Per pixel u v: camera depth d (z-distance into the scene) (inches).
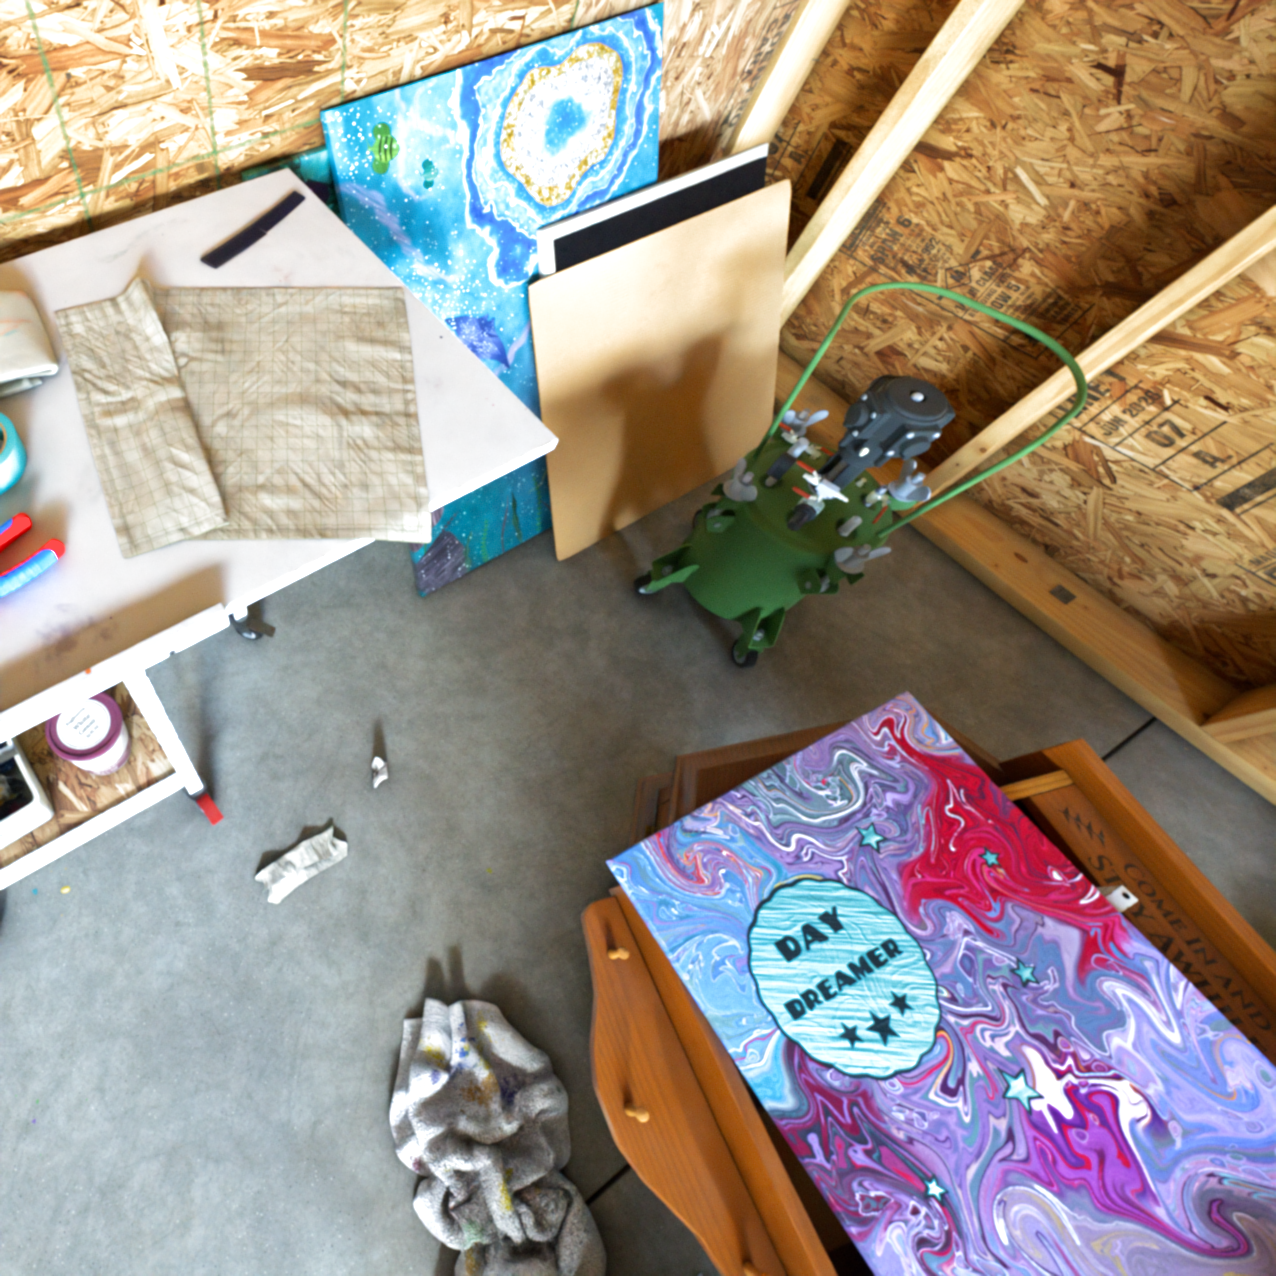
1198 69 46.88
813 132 64.90
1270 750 56.27
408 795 54.60
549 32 46.39
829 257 67.68
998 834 30.30
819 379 74.34
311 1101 45.20
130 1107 44.85
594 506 63.93
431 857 52.46
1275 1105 26.45
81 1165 43.45
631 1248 42.26
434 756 56.09
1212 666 59.16
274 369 33.49
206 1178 43.27
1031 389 60.15
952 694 59.45
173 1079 45.60
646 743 56.91
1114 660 59.61
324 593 62.81
